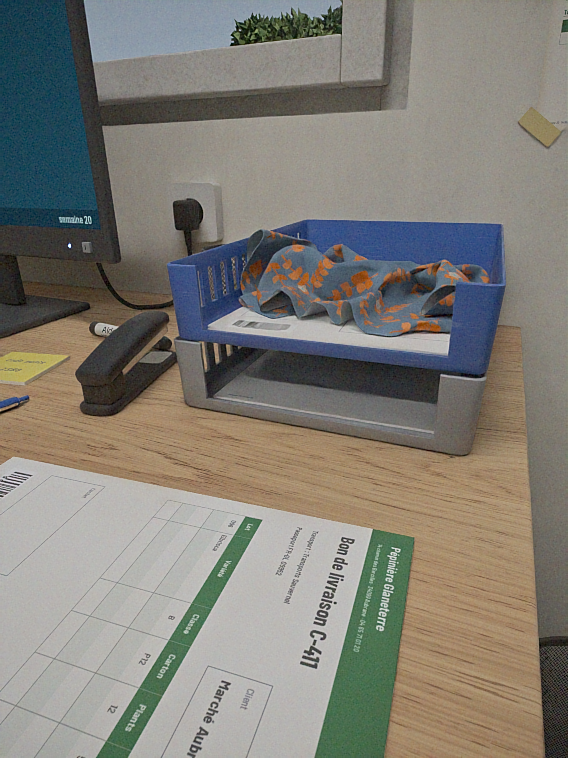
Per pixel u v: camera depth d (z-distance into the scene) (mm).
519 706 202
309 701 203
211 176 746
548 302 635
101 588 259
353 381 487
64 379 519
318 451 381
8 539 294
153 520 308
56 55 519
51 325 696
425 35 580
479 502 322
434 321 400
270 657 221
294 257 490
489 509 315
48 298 793
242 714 199
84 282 920
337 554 279
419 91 603
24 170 596
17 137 582
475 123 593
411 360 357
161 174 777
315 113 704
